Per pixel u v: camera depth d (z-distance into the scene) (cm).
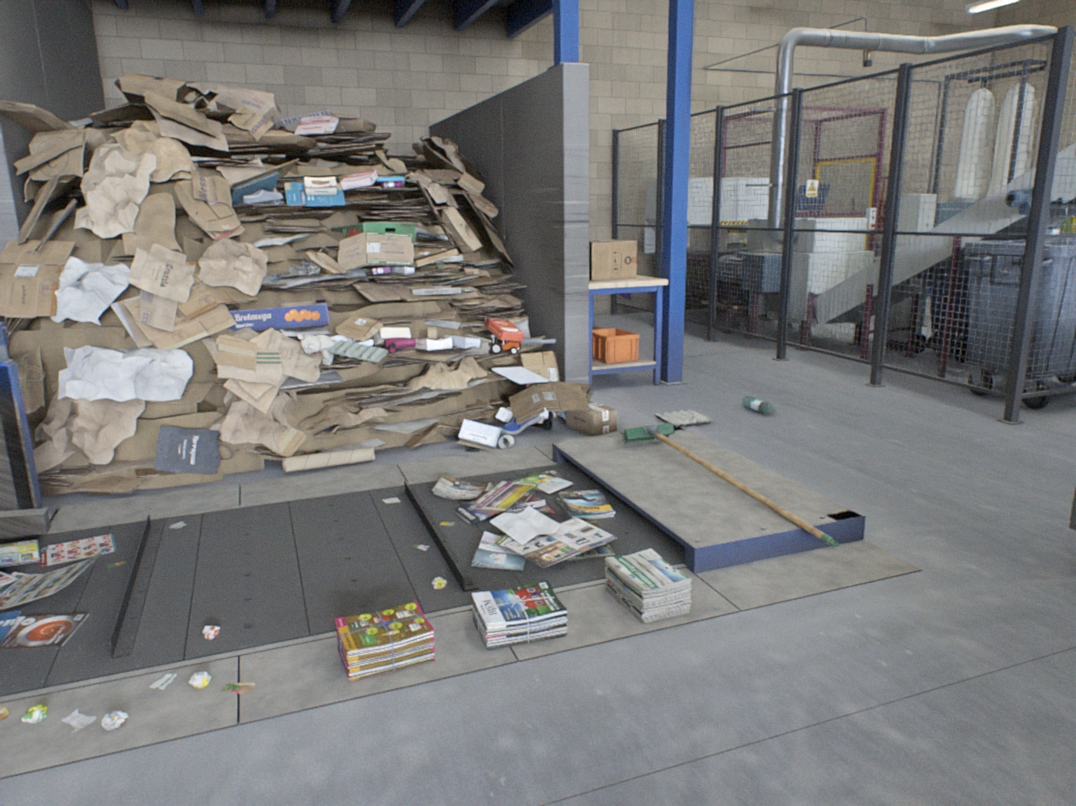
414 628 245.0
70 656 251.7
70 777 199.0
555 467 428.6
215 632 260.5
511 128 641.4
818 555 317.2
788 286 701.6
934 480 402.7
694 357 742.2
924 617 269.6
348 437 468.6
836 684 232.7
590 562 312.8
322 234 533.9
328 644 257.4
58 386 412.9
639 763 200.9
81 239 456.9
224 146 511.1
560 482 400.6
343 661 244.3
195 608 281.1
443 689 233.2
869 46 754.7
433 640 244.7
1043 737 208.3
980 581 294.6
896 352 751.5
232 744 210.5
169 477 412.0
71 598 289.9
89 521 364.4
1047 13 1095.6
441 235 609.6
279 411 440.0
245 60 828.7
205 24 808.3
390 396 469.4
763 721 216.5
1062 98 456.4
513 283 647.7
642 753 204.6
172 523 359.0
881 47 759.9
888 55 1115.0
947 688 229.9
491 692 231.4
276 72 841.8
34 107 416.7
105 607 282.9
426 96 902.6
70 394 390.3
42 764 203.1
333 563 315.5
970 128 836.9
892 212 579.4
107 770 201.4
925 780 193.4
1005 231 579.2
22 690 234.0
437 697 229.5
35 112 420.7
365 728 216.2
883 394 586.4
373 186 568.9
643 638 259.2
